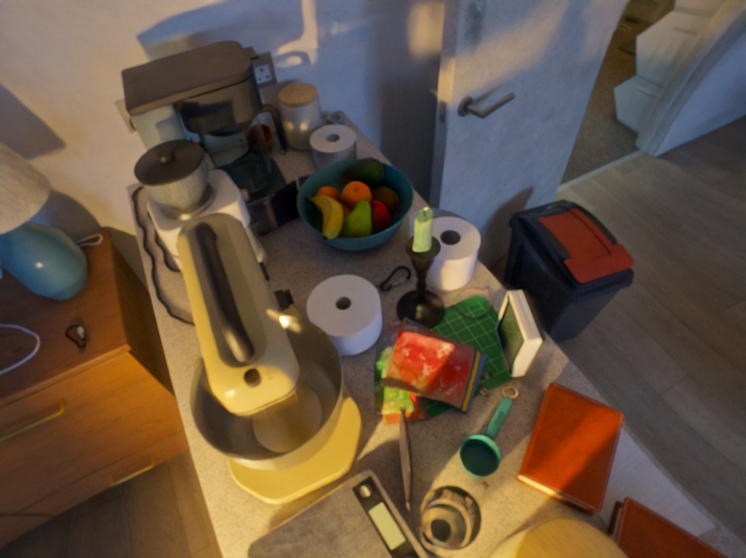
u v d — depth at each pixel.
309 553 0.573
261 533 0.611
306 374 0.699
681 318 1.808
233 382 0.438
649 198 2.262
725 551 0.578
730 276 1.927
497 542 0.588
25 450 1.006
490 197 1.545
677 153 2.483
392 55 1.222
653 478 0.622
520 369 0.708
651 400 1.602
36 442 1.004
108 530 1.433
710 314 1.812
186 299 0.876
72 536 1.434
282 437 0.654
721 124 2.590
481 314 0.812
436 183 1.257
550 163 1.783
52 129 0.934
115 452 1.198
